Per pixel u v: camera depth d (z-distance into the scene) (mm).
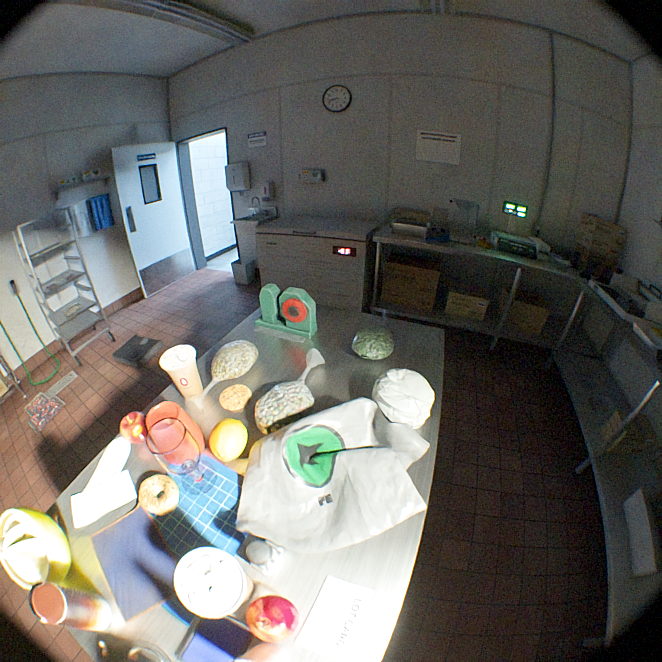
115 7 563
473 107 1586
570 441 1237
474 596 650
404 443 438
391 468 411
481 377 1870
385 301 2430
